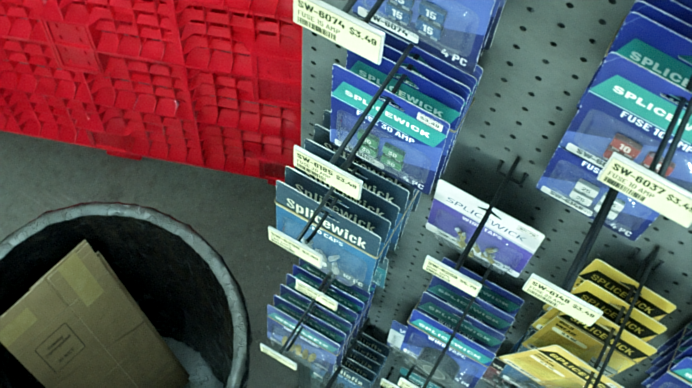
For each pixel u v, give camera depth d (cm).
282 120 228.0
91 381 213.1
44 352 197.8
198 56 206.1
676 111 53.1
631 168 45.9
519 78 77.6
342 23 48.8
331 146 93.3
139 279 212.4
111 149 252.3
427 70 73.8
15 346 190.9
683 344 90.6
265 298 252.6
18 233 182.5
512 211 97.5
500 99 81.7
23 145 266.7
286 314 128.4
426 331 112.2
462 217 94.8
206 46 201.6
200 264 187.2
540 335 98.2
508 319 109.6
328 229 91.7
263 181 265.5
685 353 88.8
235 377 173.6
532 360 94.5
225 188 264.2
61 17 195.9
